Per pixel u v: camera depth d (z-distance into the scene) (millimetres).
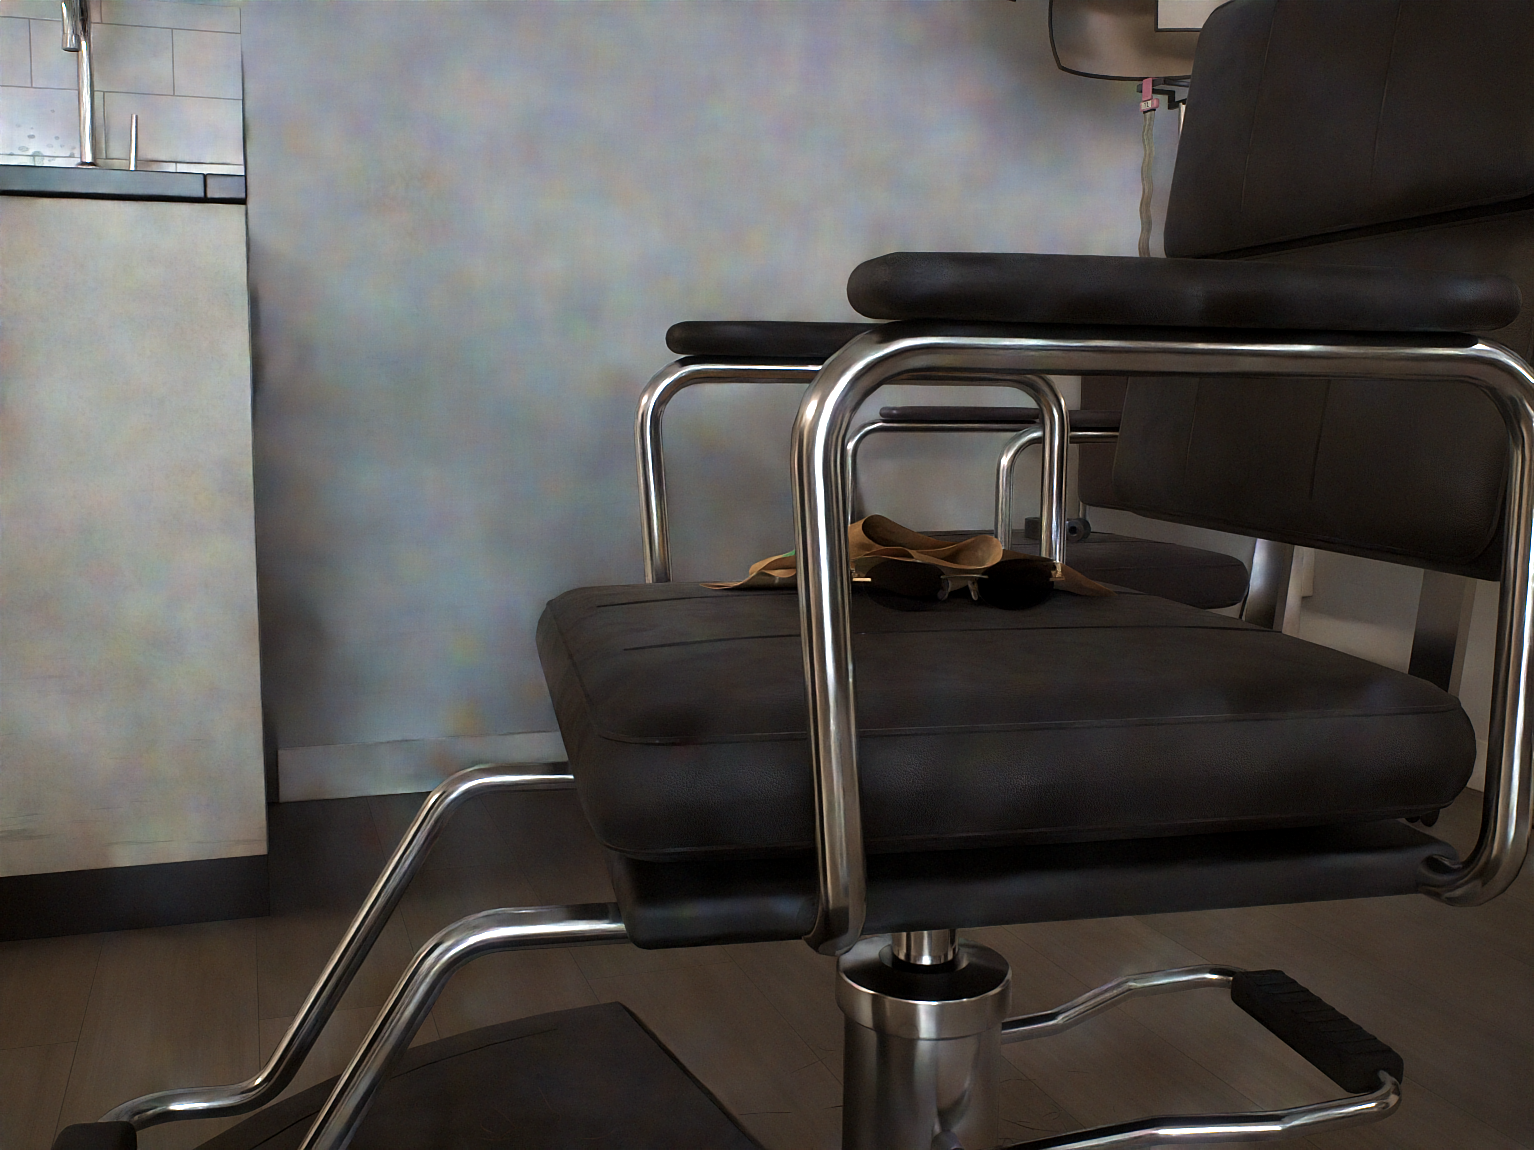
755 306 2555
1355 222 896
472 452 2420
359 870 2043
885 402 2662
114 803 1718
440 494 2411
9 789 1677
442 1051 1461
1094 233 2765
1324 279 608
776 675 723
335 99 2278
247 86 2232
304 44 2252
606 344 2474
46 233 1618
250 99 2236
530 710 2509
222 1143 1279
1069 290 584
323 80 2269
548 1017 1554
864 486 2668
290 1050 1014
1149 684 724
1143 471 1099
